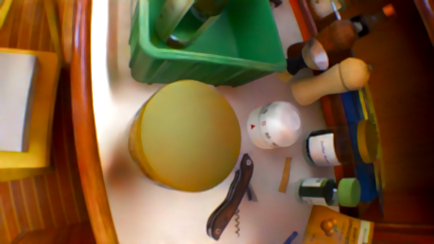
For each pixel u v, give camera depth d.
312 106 0.407
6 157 0.611
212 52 0.290
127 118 0.217
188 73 0.212
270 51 0.259
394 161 0.510
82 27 0.167
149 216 0.208
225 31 0.311
